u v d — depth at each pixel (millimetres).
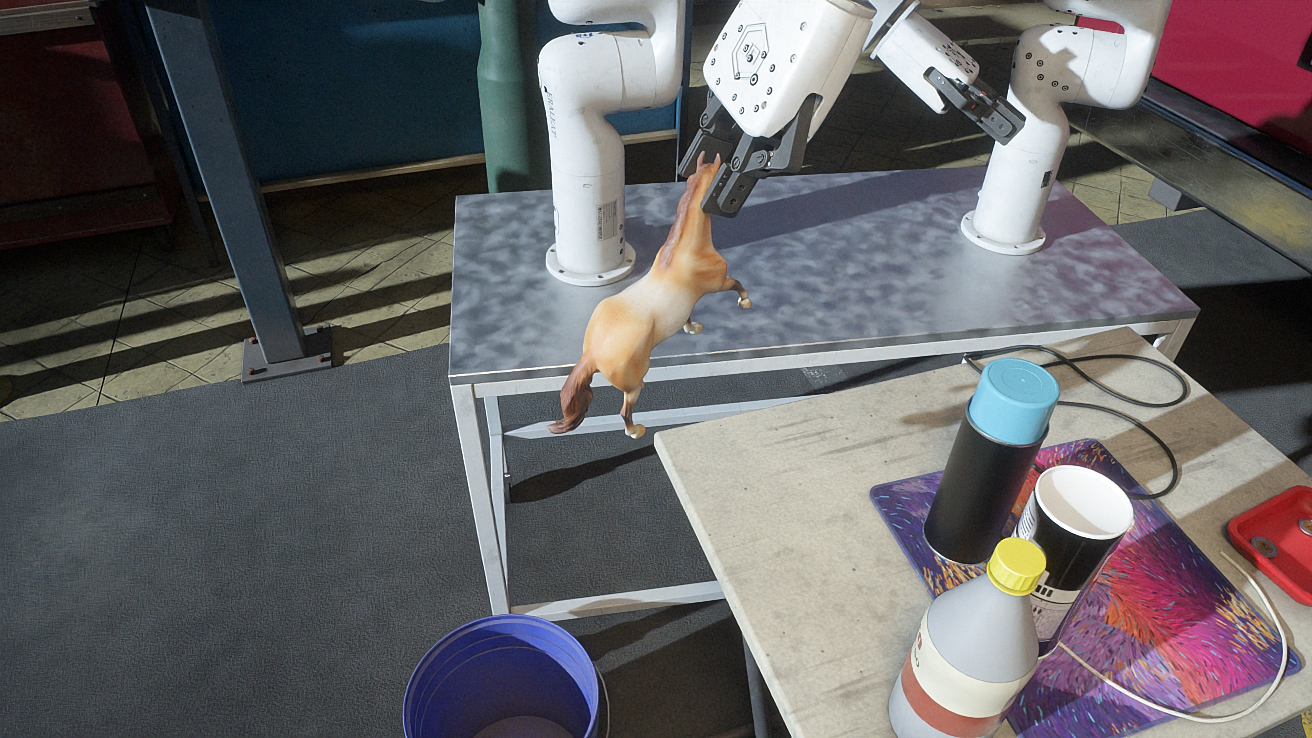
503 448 1634
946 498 726
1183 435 898
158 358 2072
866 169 2989
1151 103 1971
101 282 2331
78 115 2113
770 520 794
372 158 2424
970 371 976
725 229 1237
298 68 2201
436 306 2272
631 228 1232
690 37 2448
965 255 1198
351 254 2469
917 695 582
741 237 1220
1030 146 1113
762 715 942
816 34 507
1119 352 1012
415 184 2820
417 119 2397
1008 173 1151
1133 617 710
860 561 759
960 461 696
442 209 2689
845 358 1054
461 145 2491
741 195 598
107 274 2363
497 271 1135
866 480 837
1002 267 1176
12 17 1913
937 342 1065
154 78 2043
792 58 519
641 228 1233
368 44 2223
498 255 1166
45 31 1969
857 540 778
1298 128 1703
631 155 3027
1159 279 1164
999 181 1167
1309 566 755
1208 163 1845
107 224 2311
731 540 775
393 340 2152
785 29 523
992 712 557
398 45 2251
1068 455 865
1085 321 1085
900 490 822
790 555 763
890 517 795
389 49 2250
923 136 3232
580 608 1309
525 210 1267
